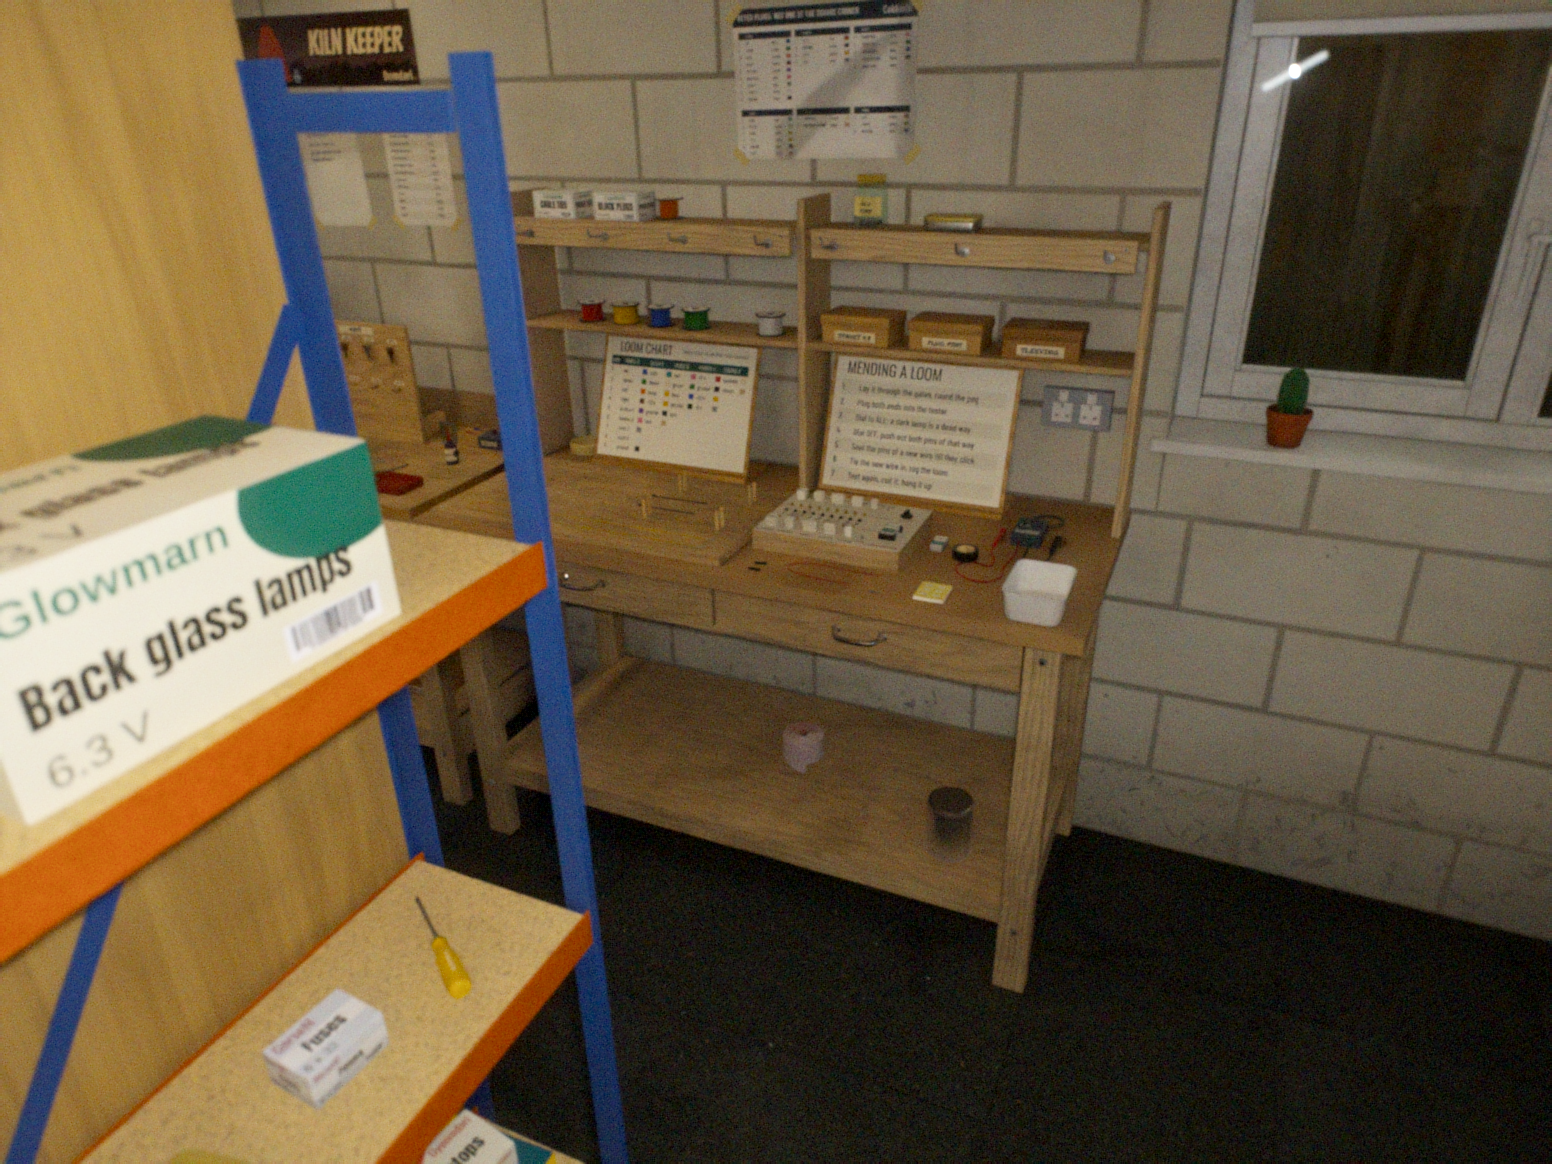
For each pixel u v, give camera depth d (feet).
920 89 7.042
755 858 8.615
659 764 8.572
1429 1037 6.904
